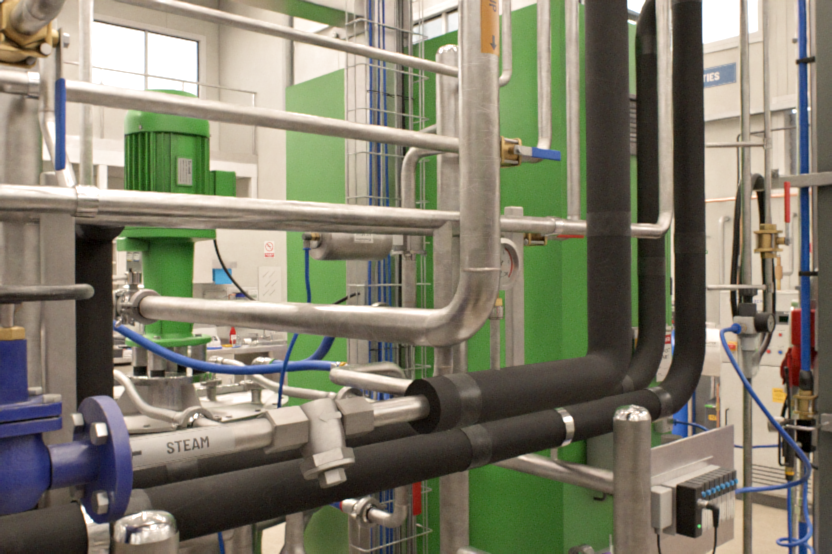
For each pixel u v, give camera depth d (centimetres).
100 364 111.0
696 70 166.0
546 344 184.4
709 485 137.3
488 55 75.2
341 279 245.9
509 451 124.2
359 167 212.4
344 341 245.0
